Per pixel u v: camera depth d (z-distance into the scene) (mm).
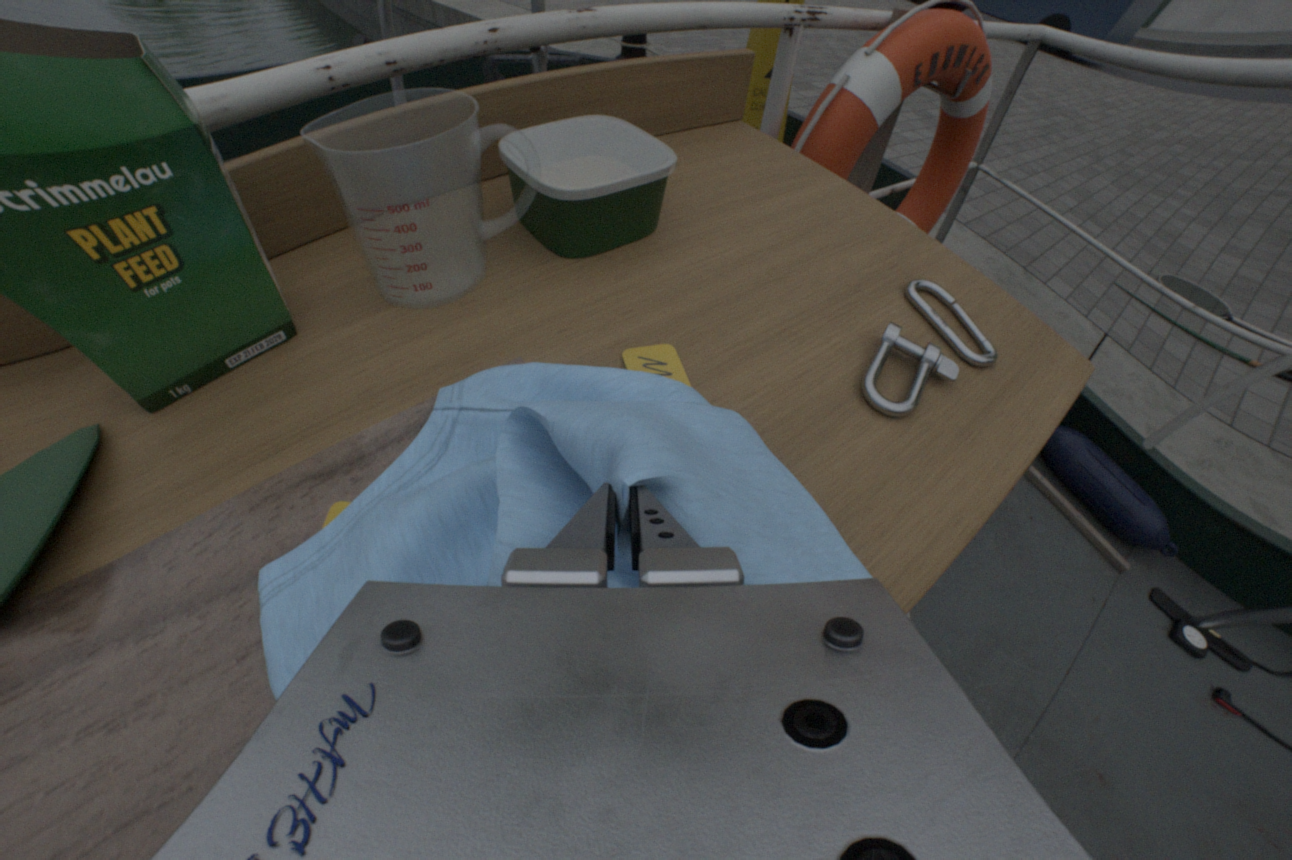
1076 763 880
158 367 269
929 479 300
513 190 402
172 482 258
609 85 467
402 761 51
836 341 367
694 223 444
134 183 204
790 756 54
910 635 73
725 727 59
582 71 440
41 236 195
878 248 449
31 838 162
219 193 236
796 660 70
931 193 984
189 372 288
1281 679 1016
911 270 434
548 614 81
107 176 196
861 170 896
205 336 282
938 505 290
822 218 470
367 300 359
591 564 99
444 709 60
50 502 237
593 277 388
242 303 288
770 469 238
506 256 398
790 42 603
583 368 301
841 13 604
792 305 386
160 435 276
